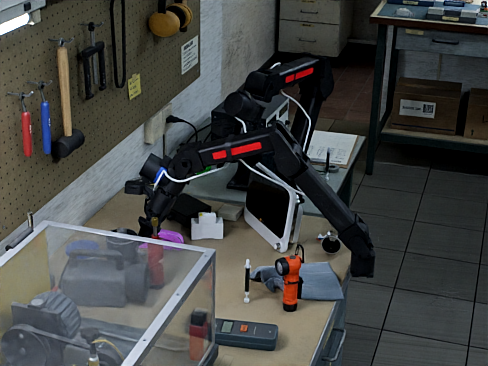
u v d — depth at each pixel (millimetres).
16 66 1946
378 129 4996
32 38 1994
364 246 2139
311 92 2485
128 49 2513
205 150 2107
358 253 2150
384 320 3537
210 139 3132
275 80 2295
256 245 2335
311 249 2321
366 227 2171
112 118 2477
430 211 4453
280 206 2272
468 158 5102
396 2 4692
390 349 3352
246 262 2032
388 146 5248
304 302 2082
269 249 2317
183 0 2774
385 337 3425
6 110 1933
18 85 1966
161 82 2795
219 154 2107
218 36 3363
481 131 4811
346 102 5965
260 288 2136
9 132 1959
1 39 1872
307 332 1968
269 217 2327
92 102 2339
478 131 4816
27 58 1986
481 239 4187
